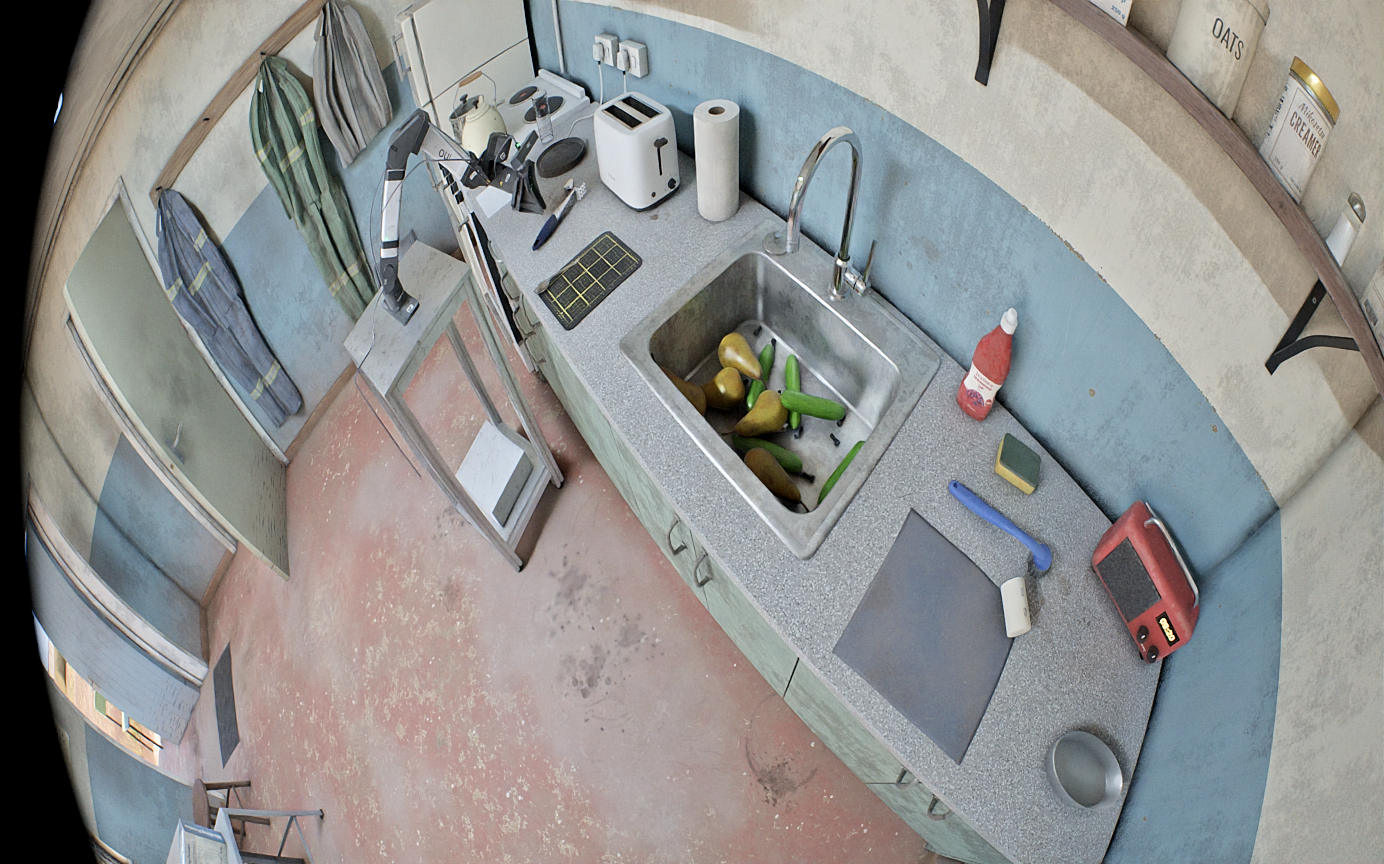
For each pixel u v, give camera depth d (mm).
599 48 1232
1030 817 533
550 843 1113
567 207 1158
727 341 1081
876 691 647
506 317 1686
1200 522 596
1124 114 447
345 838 827
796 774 1328
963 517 790
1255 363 402
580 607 1536
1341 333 228
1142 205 492
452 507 1651
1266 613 366
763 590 717
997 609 708
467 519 1503
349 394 1874
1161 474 650
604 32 1250
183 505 725
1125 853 433
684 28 1014
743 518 772
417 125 705
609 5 1153
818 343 1083
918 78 694
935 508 796
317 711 1044
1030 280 735
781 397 1002
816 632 689
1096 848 482
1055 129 555
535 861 1067
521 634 1455
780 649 958
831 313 1005
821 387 1121
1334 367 254
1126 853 430
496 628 1448
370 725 1120
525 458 1549
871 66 747
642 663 1469
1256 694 317
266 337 1230
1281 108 187
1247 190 321
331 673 1157
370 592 1392
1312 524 303
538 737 1289
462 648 1384
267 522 1202
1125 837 459
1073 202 593
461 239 1900
